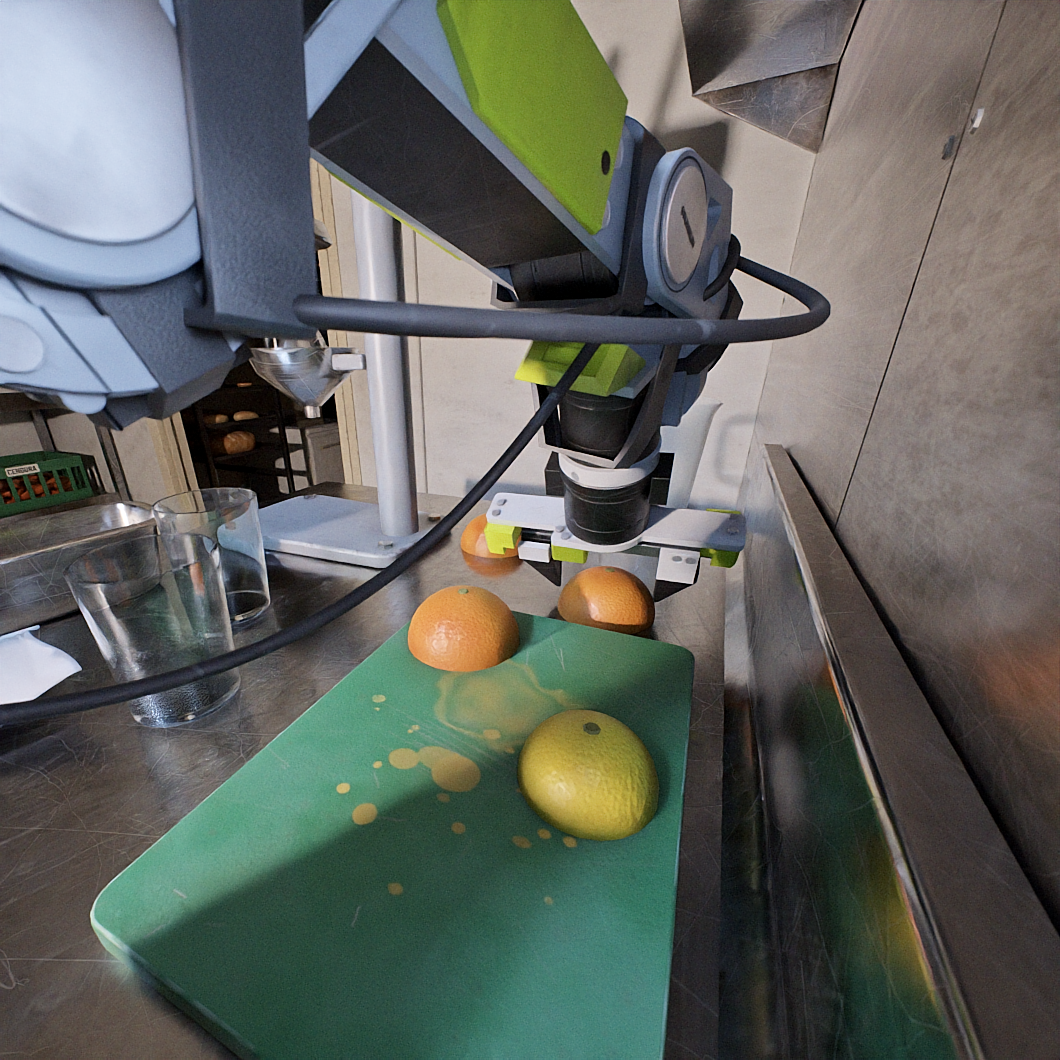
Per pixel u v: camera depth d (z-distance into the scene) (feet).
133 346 0.264
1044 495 0.353
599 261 0.603
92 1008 0.509
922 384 0.606
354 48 0.275
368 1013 0.461
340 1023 0.454
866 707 0.436
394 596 1.375
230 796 0.693
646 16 2.610
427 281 3.690
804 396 1.442
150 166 0.221
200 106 0.218
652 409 0.752
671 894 0.557
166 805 0.740
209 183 0.227
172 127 0.223
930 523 0.515
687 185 0.571
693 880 0.621
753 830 0.646
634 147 0.540
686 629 1.183
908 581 0.539
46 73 0.191
